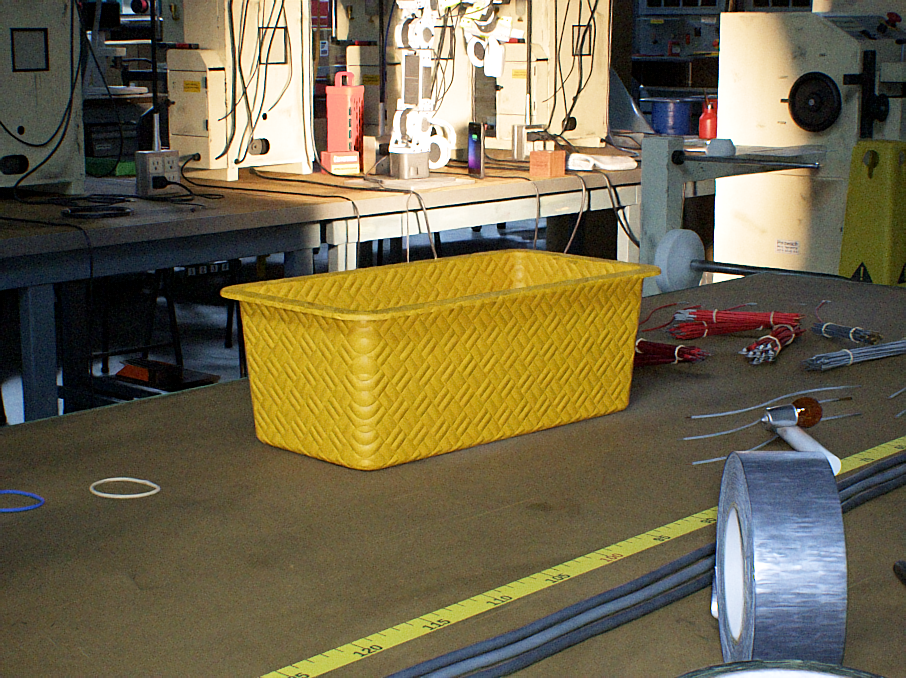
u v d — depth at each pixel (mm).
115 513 1087
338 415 1185
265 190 4277
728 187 4424
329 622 891
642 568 978
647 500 1116
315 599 926
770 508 745
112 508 1098
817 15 4187
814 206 4264
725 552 819
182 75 4545
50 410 3557
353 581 956
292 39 4676
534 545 1021
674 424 1324
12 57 4028
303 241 4025
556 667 829
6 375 5805
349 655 844
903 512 1089
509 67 5540
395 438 1190
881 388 1452
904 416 1351
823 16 4193
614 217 7206
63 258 3528
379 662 836
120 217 3744
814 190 4258
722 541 826
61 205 3949
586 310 1305
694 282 3775
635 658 841
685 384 1468
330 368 1181
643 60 10989
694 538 1035
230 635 872
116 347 6297
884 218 3733
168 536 1039
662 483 1157
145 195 4206
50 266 3507
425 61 4426
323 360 1185
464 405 1232
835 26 4163
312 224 4040
